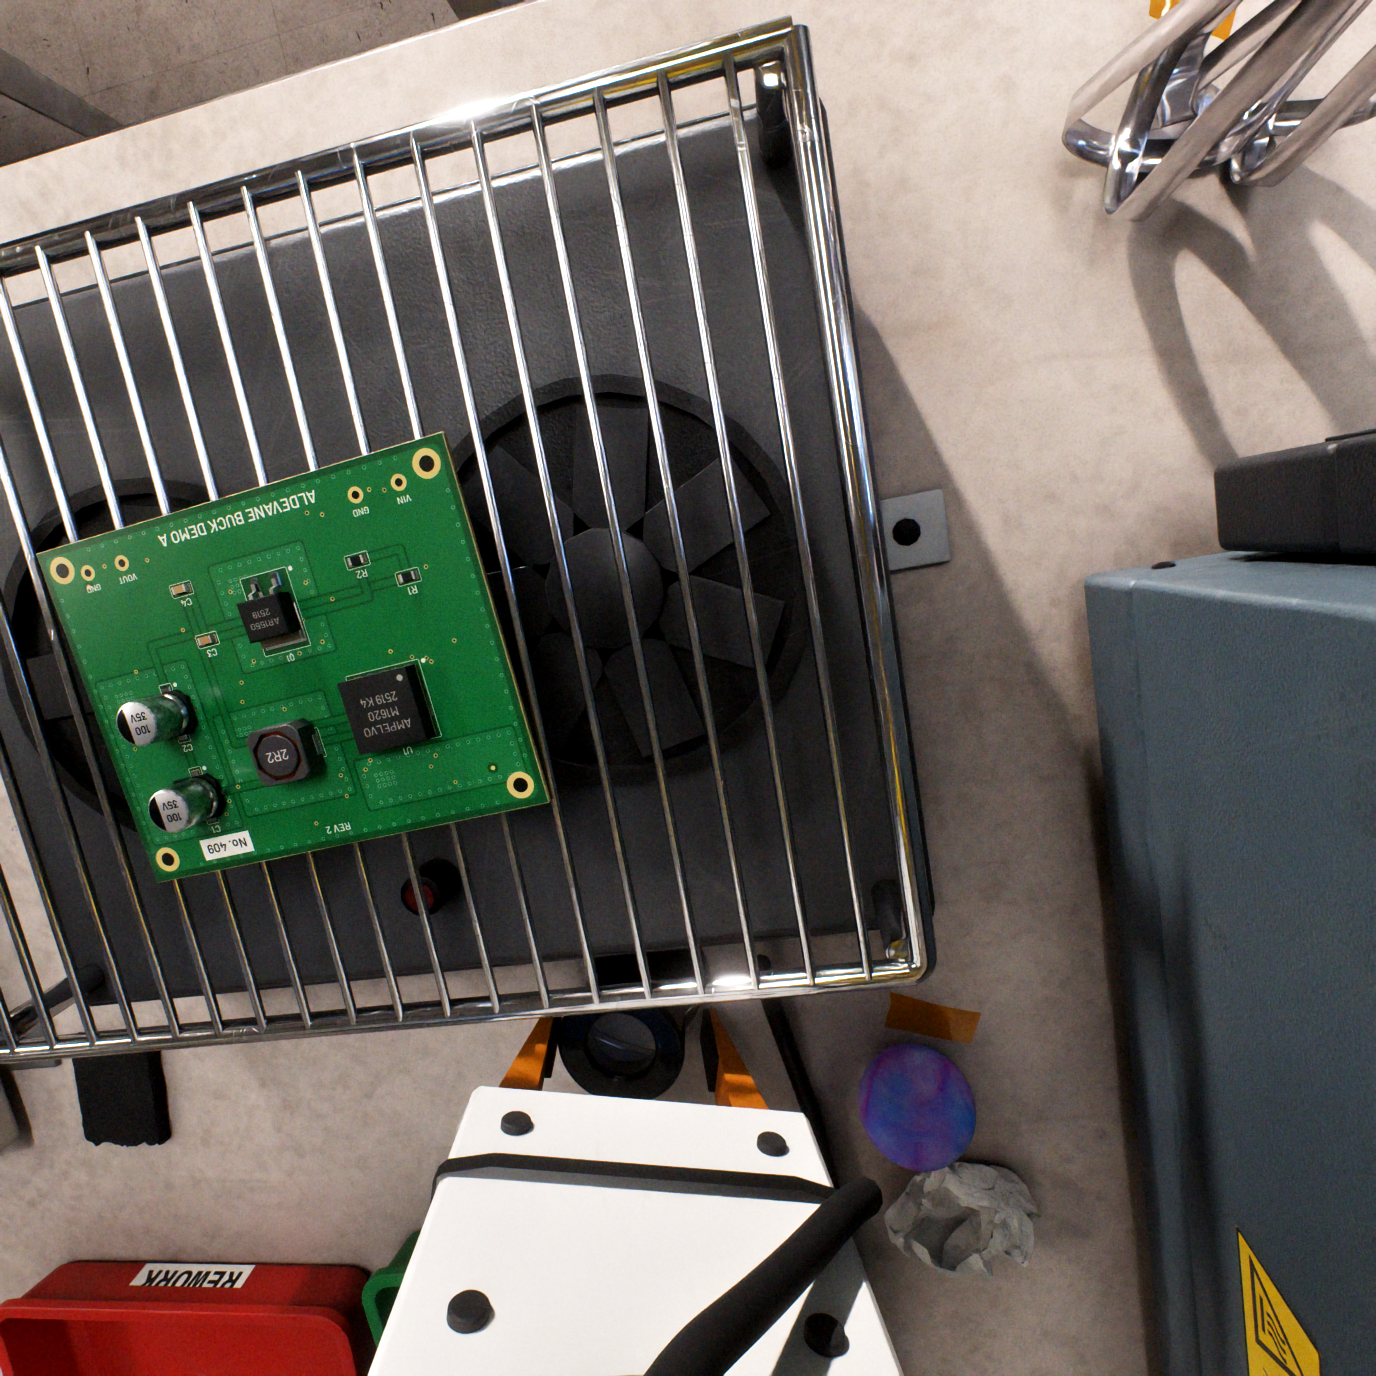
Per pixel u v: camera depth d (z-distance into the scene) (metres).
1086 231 0.215
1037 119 0.212
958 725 0.244
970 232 0.219
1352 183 0.205
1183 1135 0.206
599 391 0.182
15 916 0.196
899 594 0.239
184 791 0.170
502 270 0.152
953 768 0.247
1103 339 0.219
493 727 0.167
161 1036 0.196
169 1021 0.195
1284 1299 0.164
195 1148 0.315
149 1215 0.325
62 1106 0.321
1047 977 0.255
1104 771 0.223
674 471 0.187
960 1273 0.252
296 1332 0.321
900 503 0.232
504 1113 0.163
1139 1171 0.262
